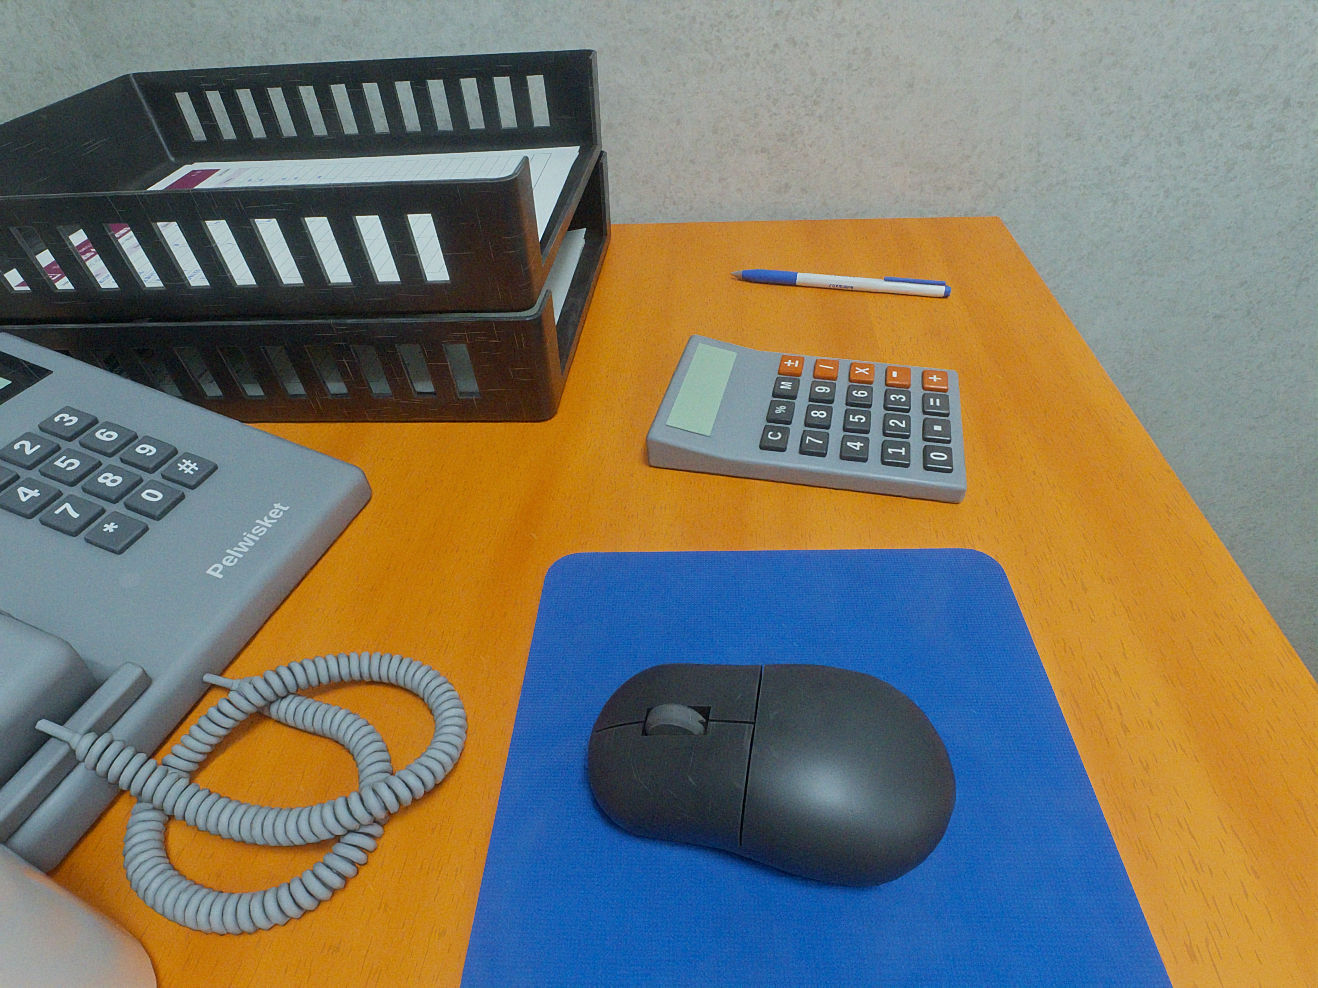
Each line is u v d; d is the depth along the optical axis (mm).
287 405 397
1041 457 354
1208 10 485
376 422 404
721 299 491
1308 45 494
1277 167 547
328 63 507
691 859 219
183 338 370
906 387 382
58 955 166
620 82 539
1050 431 369
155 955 210
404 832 234
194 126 580
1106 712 253
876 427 359
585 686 266
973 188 573
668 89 541
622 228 589
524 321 350
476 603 304
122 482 304
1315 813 223
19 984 153
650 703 228
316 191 314
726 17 507
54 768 223
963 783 233
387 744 257
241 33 533
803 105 542
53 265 410
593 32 519
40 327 371
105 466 308
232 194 317
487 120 524
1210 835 220
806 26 508
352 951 209
